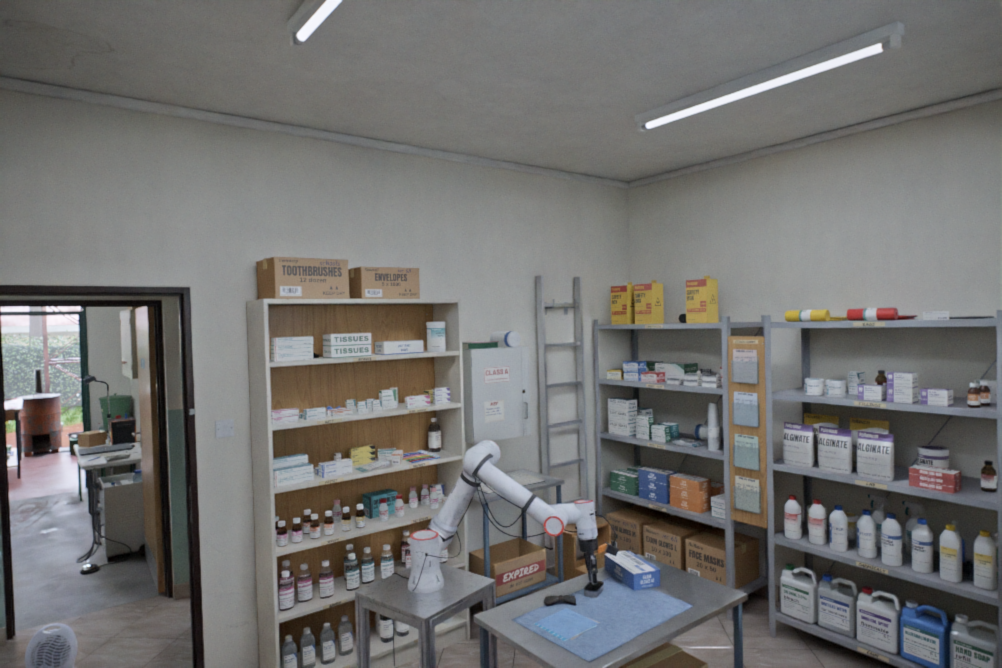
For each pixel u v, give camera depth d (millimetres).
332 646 3183
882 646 3121
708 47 2444
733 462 3714
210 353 3054
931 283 3265
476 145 3721
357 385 3494
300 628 3303
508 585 3720
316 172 3373
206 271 3042
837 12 2186
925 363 3300
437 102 2977
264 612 3070
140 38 2245
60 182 2689
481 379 3726
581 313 4462
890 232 3412
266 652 3066
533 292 4303
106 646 3649
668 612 2284
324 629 3383
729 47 2449
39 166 2645
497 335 3982
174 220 2956
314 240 3367
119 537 4997
